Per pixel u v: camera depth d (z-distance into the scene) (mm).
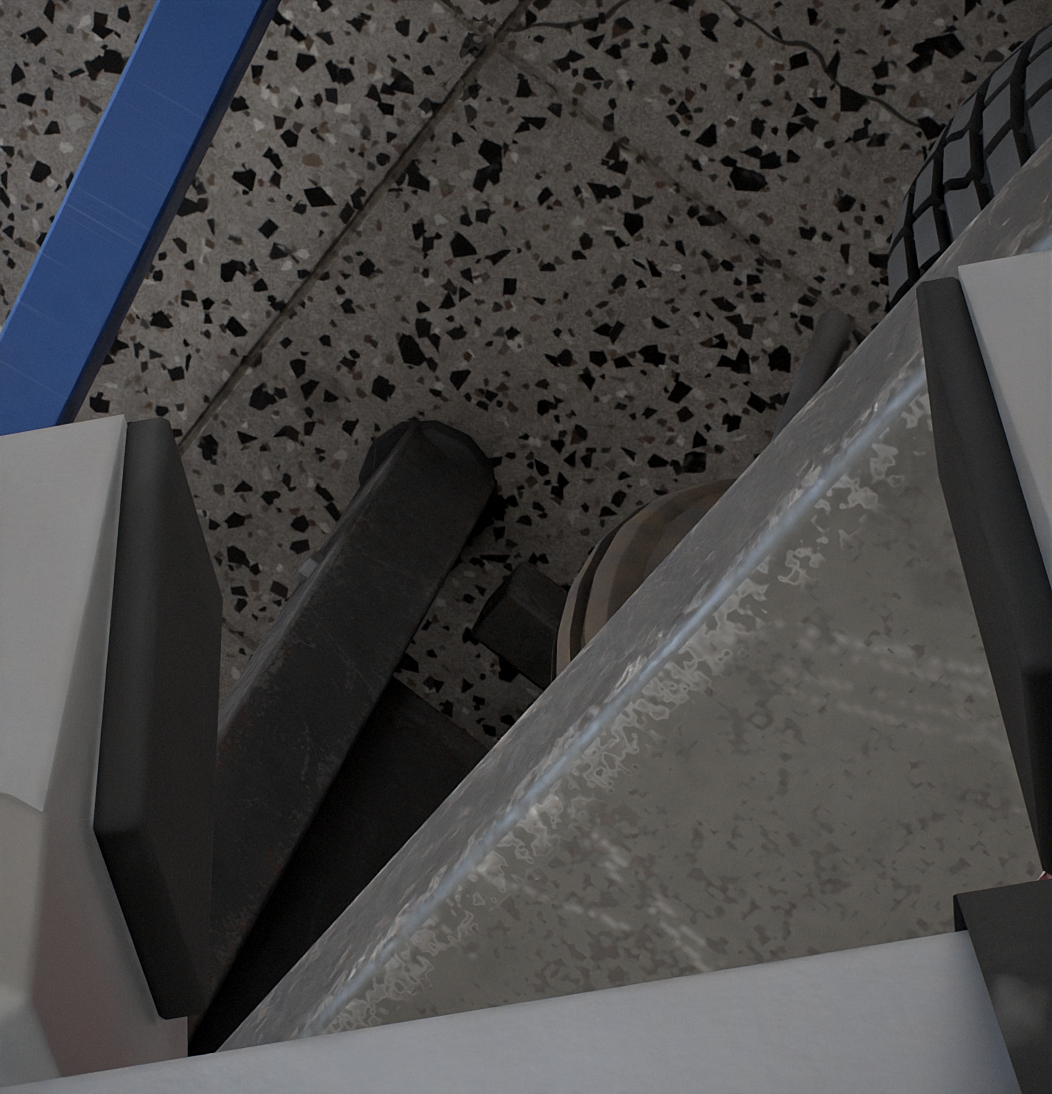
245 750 1122
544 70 1264
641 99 1260
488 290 1314
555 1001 95
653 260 1290
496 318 1319
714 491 1179
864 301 1276
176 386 1370
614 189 1280
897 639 336
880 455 327
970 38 1217
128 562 136
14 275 1364
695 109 1256
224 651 1427
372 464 1352
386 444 1347
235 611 1416
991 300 139
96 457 141
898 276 973
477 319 1321
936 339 139
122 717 128
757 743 346
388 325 1332
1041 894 93
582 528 1355
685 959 361
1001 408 133
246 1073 95
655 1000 94
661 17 1242
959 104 1229
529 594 1314
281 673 1165
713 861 354
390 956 372
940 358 138
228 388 1365
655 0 1240
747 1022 93
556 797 356
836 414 344
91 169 1175
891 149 1244
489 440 1346
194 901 131
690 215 1277
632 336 1308
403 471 1311
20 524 137
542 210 1292
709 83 1250
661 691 346
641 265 1292
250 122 1305
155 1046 128
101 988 116
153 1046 128
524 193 1290
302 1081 94
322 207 1315
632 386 1318
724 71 1246
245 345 1353
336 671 1187
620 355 1313
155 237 1194
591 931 363
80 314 1204
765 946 358
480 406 1339
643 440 1328
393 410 1350
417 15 1266
